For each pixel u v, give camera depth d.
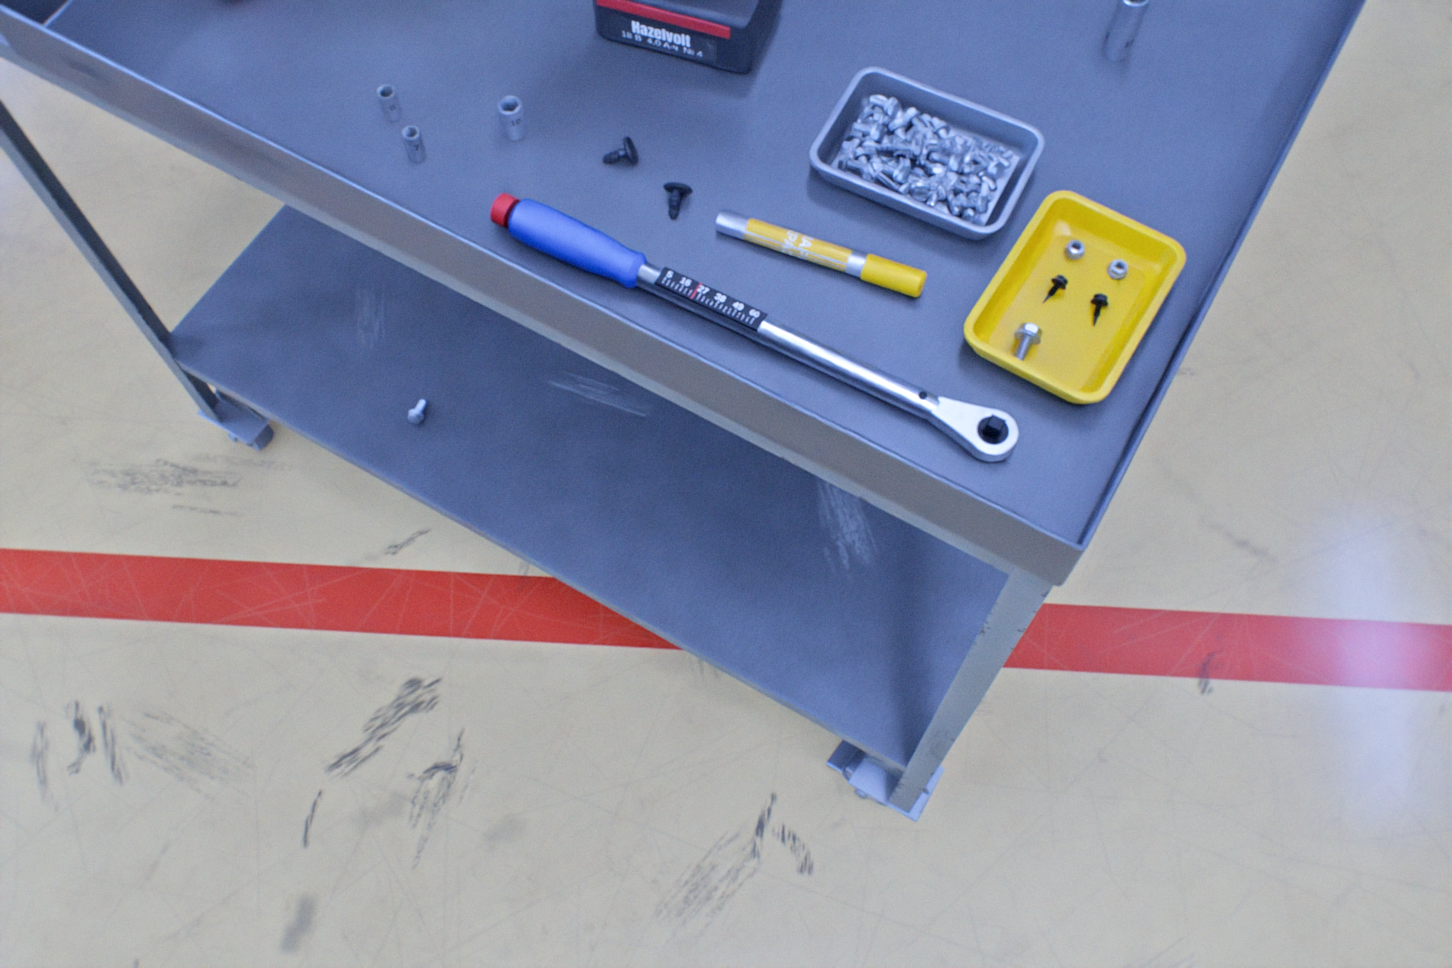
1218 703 1.588
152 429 1.755
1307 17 0.968
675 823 1.532
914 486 0.773
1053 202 0.870
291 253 1.549
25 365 1.798
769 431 0.815
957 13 0.972
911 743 1.298
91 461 1.736
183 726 1.584
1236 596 1.645
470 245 0.822
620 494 1.415
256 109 0.938
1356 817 1.530
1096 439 0.822
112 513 1.704
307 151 0.921
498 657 1.618
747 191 0.904
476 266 0.843
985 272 0.875
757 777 1.554
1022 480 0.810
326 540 1.686
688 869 1.510
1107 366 0.836
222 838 1.528
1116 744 1.568
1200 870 1.506
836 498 1.411
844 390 0.838
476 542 1.683
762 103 0.937
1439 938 1.473
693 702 1.593
